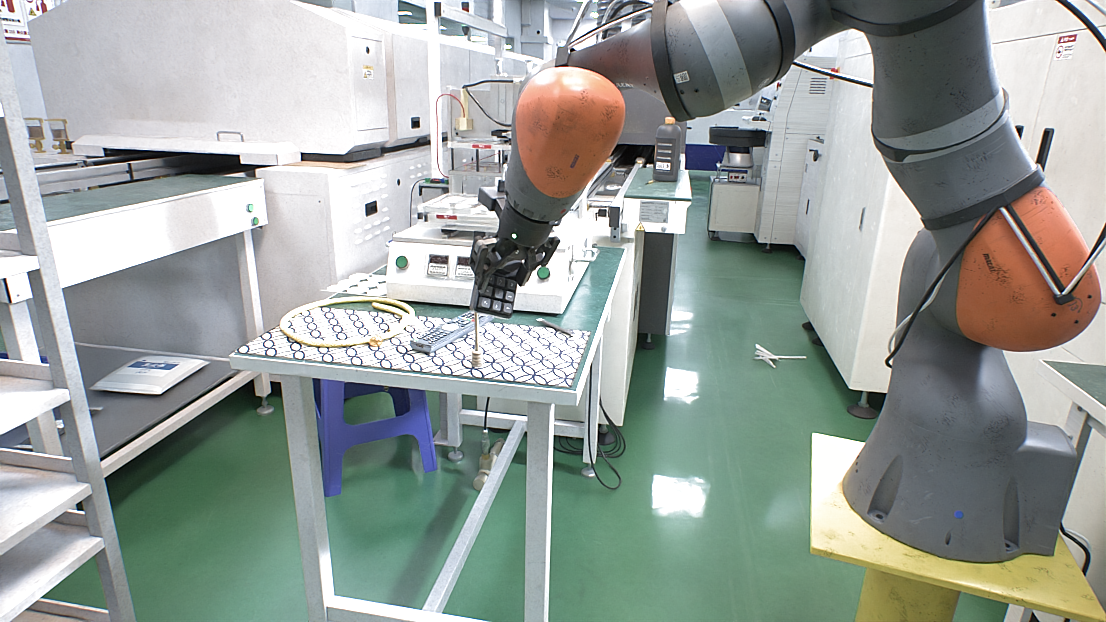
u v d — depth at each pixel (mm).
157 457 2117
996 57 1852
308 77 2364
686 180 2293
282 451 2173
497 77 1507
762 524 1874
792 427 2430
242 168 3153
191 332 2477
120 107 2536
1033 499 846
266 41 2351
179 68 2443
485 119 1587
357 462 2122
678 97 736
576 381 1026
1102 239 667
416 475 2061
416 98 2903
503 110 1528
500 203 940
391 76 2659
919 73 676
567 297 1367
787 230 5014
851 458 1072
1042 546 850
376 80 2544
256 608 1522
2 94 806
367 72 2465
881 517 908
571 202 838
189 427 2306
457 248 1343
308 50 2333
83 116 2578
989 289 740
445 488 1998
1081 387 1059
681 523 1868
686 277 4382
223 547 1718
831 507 942
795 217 4973
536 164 773
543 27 15141
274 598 1553
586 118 721
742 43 686
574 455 2200
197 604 1528
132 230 1676
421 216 1324
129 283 2459
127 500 1897
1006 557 839
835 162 2990
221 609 1516
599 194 2930
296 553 1704
